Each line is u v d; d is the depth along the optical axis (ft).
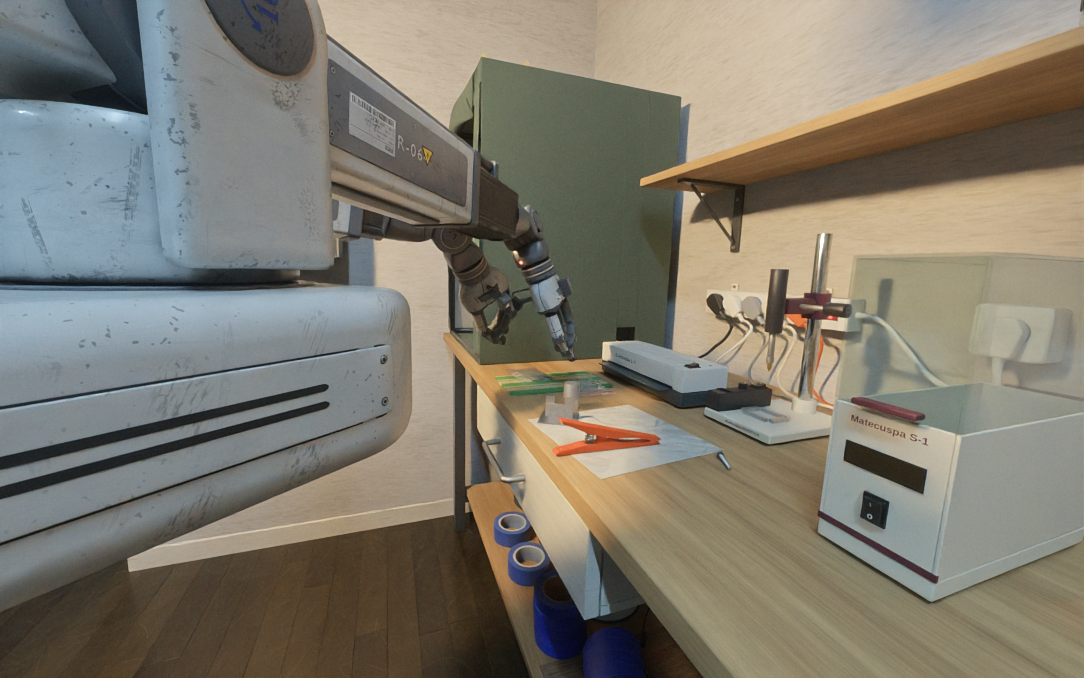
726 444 1.860
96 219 0.558
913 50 2.092
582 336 3.542
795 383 2.746
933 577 0.950
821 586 1.019
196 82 0.540
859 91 2.333
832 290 2.492
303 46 0.671
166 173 0.535
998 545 1.025
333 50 0.909
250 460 0.520
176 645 3.488
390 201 1.247
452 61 4.670
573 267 3.423
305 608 3.896
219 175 0.574
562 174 3.276
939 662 0.824
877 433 1.054
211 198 0.566
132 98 0.608
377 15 4.362
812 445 1.871
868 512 1.065
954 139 1.950
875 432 1.058
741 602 0.963
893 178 2.188
